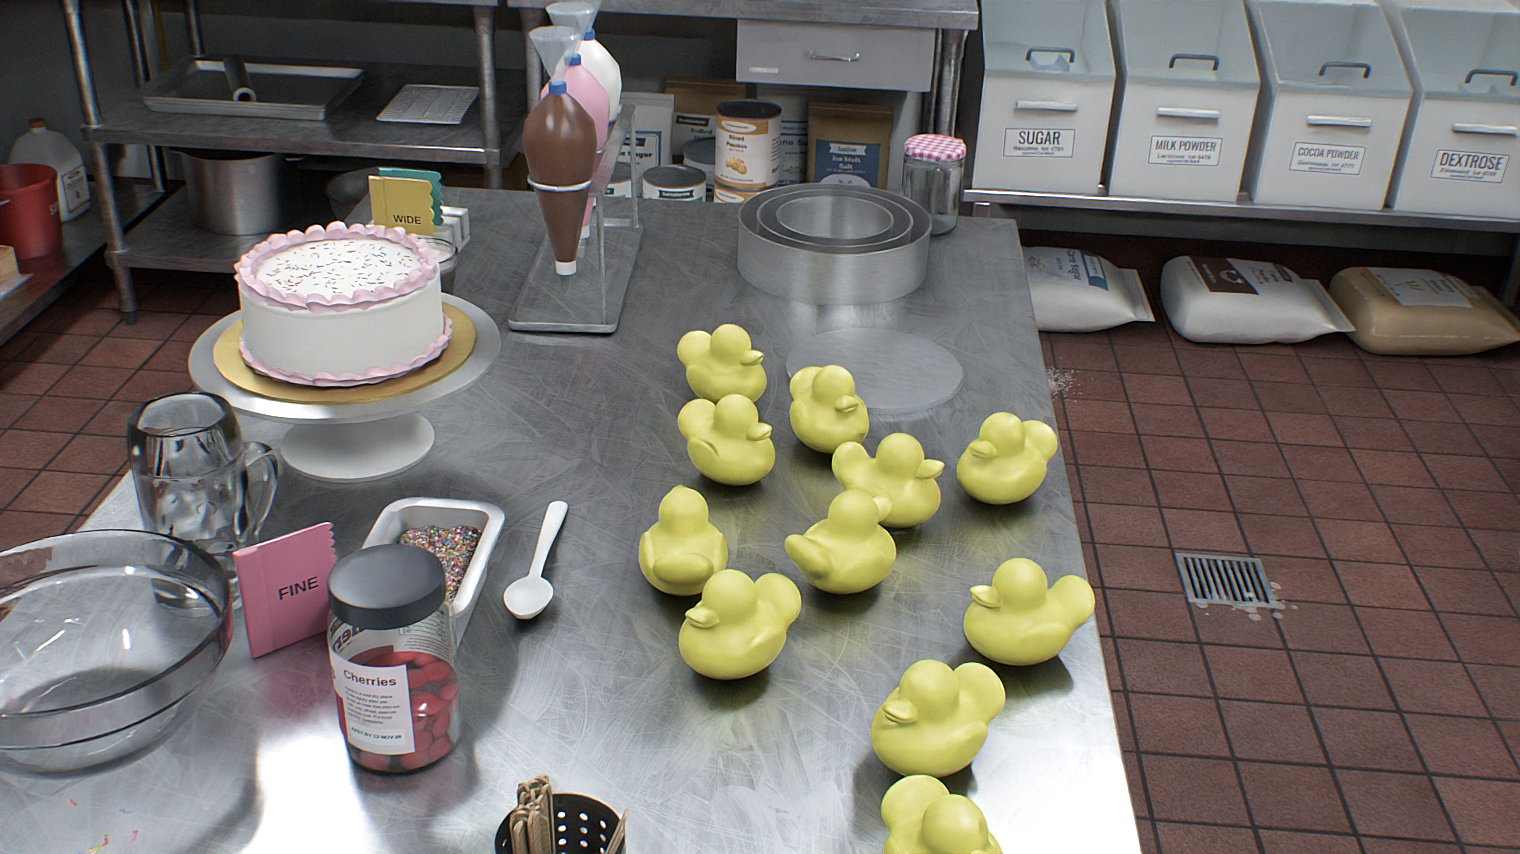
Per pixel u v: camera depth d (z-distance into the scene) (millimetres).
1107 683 1241
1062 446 3404
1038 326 3891
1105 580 2945
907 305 1884
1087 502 3202
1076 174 3560
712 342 1606
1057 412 3545
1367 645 2790
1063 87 3460
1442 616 2873
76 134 4309
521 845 926
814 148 3814
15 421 3366
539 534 1407
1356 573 2992
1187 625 2823
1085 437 3443
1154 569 2983
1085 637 1293
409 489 1470
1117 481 3276
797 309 1863
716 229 2087
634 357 1735
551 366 1709
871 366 1715
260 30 4115
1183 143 3500
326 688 1204
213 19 4110
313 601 1249
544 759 1139
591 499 1464
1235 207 3545
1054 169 3557
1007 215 4201
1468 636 2820
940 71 3939
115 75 4212
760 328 1812
